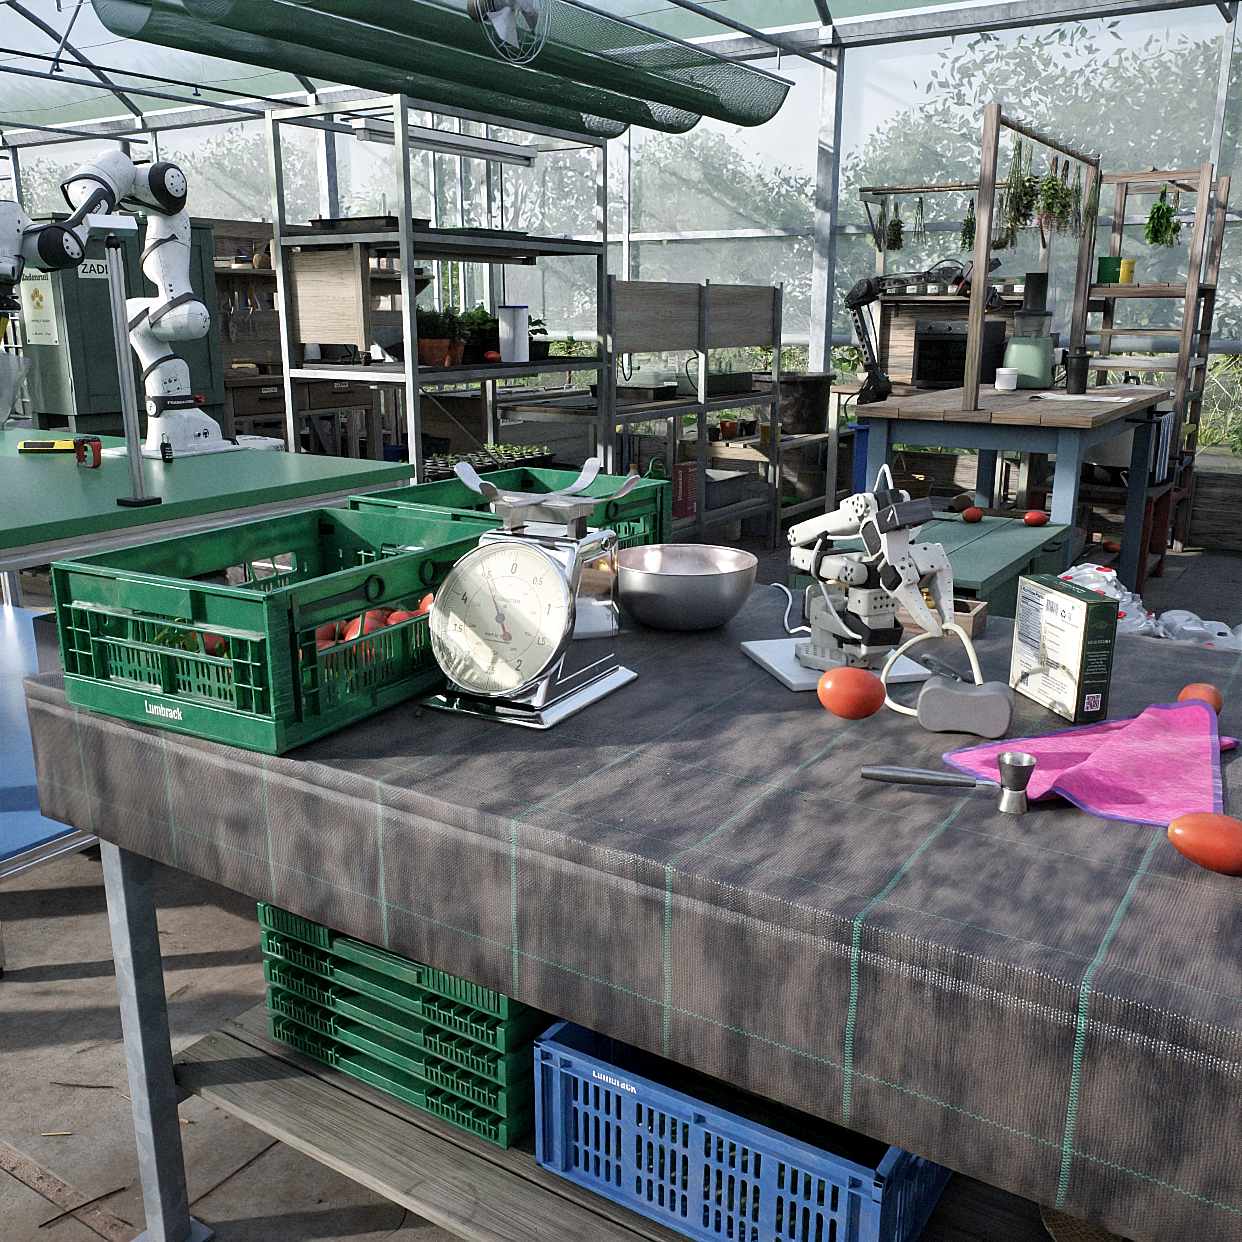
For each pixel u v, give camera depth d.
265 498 2.524
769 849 0.933
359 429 8.716
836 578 1.320
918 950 0.802
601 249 4.402
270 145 3.760
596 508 1.703
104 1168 1.690
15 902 2.444
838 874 0.892
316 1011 1.506
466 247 4.159
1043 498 5.143
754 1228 1.211
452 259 4.132
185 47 4.500
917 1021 0.814
